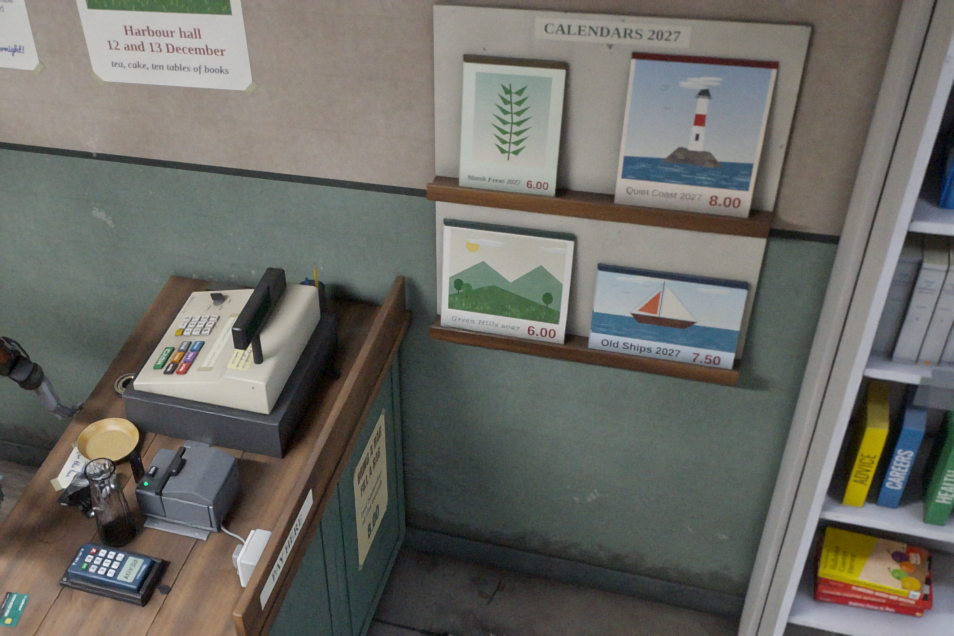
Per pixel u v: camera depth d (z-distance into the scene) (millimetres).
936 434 2373
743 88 2360
